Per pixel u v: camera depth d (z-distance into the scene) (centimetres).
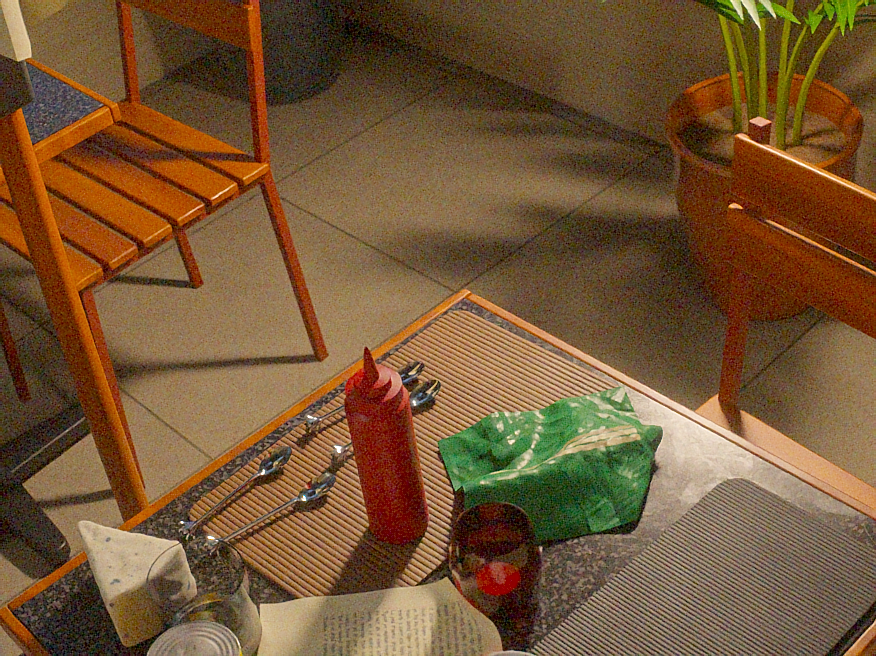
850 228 155.7
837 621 117.4
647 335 266.9
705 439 137.3
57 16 340.9
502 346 151.3
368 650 122.3
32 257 161.5
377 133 334.5
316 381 268.3
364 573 129.0
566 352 150.1
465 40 350.2
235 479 140.5
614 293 277.8
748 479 132.4
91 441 262.5
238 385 270.1
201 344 281.1
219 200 237.6
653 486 133.4
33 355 285.0
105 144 255.1
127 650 125.2
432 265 291.9
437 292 284.8
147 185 242.2
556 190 307.4
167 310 291.1
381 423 121.9
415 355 151.9
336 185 319.3
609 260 286.1
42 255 160.7
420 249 296.7
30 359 284.1
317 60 343.9
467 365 149.7
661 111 311.8
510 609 124.1
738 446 136.3
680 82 302.8
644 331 267.9
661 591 122.8
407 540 130.7
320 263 297.2
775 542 125.3
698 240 258.7
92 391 173.2
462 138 328.2
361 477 127.5
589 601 123.1
